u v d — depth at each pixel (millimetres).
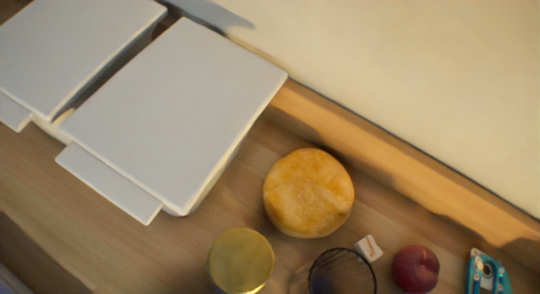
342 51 350
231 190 415
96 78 305
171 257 363
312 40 359
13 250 330
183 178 267
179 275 355
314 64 384
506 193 383
